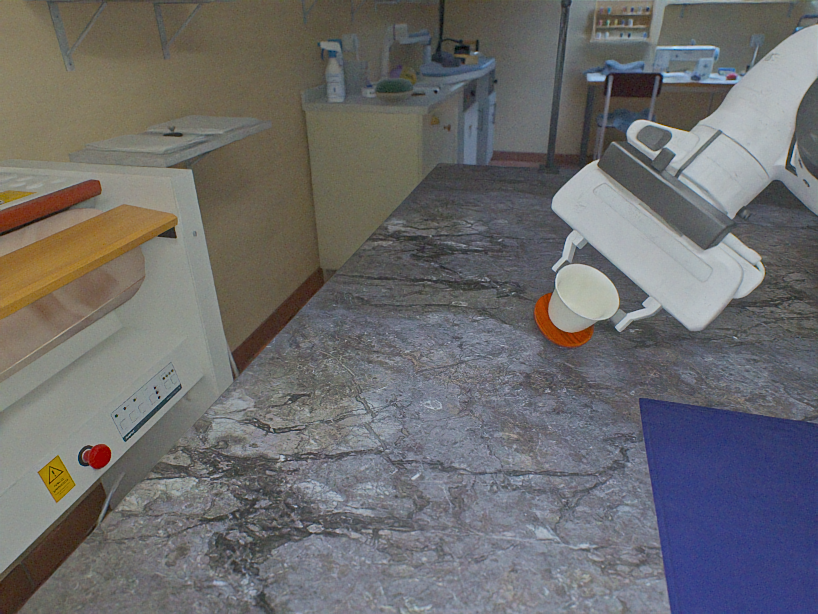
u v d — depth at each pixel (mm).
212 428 618
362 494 531
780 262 999
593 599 433
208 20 1725
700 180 510
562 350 751
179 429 1220
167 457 579
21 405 895
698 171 511
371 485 541
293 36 2257
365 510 514
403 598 436
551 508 513
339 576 454
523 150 4942
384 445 590
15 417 868
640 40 4336
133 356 1020
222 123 1552
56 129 1251
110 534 494
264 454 581
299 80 2348
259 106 2065
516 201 1340
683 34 4247
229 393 675
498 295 898
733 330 791
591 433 603
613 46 4401
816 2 3958
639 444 587
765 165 501
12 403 900
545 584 445
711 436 595
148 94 1513
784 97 486
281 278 2386
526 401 654
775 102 488
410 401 657
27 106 1178
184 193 964
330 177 2504
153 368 994
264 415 637
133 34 1438
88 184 943
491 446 587
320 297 901
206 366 1110
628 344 762
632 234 557
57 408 887
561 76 1454
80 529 1436
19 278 721
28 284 710
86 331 1043
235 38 1873
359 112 2335
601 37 4394
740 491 527
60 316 811
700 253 526
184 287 1031
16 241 805
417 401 656
